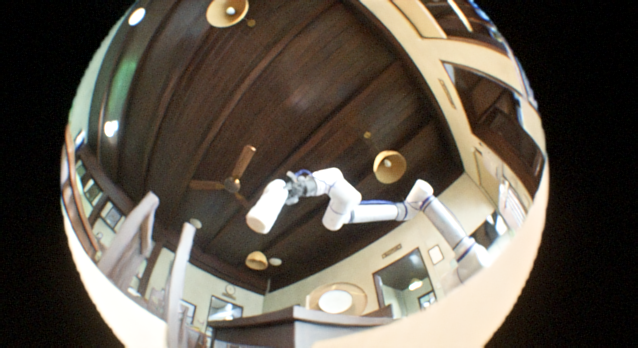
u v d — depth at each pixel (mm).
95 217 2088
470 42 523
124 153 2751
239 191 3345
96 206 2208
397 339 99
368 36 1906
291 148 2885
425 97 2203
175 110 2414
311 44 2016
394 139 2787
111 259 231
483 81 1544
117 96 1989
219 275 4360
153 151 2799
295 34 1826
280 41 1875
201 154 2741
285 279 4764
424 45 1142
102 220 2379
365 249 3499
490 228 1542
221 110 2497
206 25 1614
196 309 3264
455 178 2621
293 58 2127
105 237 2266
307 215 3692
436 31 780
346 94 2413
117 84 1836
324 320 438
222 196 3414
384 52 2022
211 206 3567
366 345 118
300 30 1796
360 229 3919
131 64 1716
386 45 1893
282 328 419
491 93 1605
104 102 1892
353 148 2890
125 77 1824
